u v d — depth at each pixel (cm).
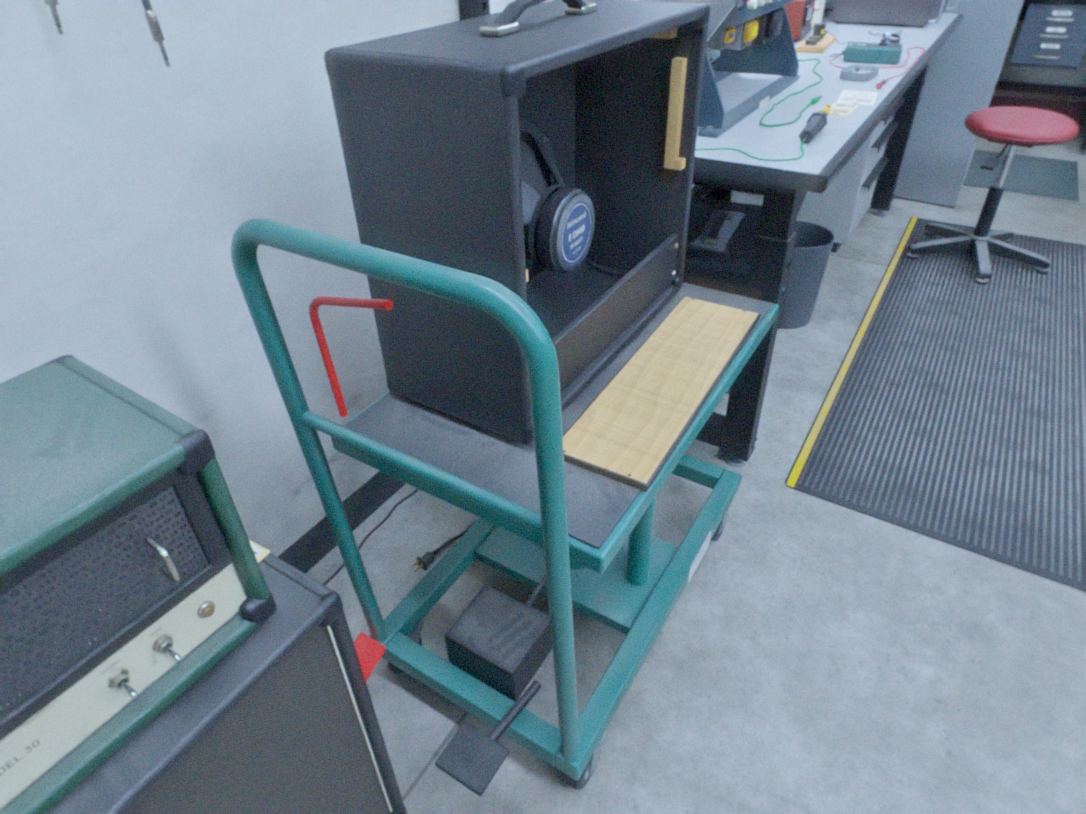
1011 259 260.0
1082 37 341.7
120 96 91.4
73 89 86.5
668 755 115.9
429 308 88.8
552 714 122.4
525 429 90.9
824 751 115.7
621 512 83.7
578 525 82.1
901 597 140.6
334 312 135.6
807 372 208.2
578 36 79.3
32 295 89.2
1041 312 232.4
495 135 69.7
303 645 72.5
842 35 234.9
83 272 93.7
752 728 119.3
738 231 193.0
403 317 92.6
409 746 118.4
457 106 70.4
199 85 99.9
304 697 75.2
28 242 87.1
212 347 114.3
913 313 234.4
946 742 116.3
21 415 58.3
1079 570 144.1
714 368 106.6
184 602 61.1
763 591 142.8
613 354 108.7
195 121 101.0
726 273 176.5
